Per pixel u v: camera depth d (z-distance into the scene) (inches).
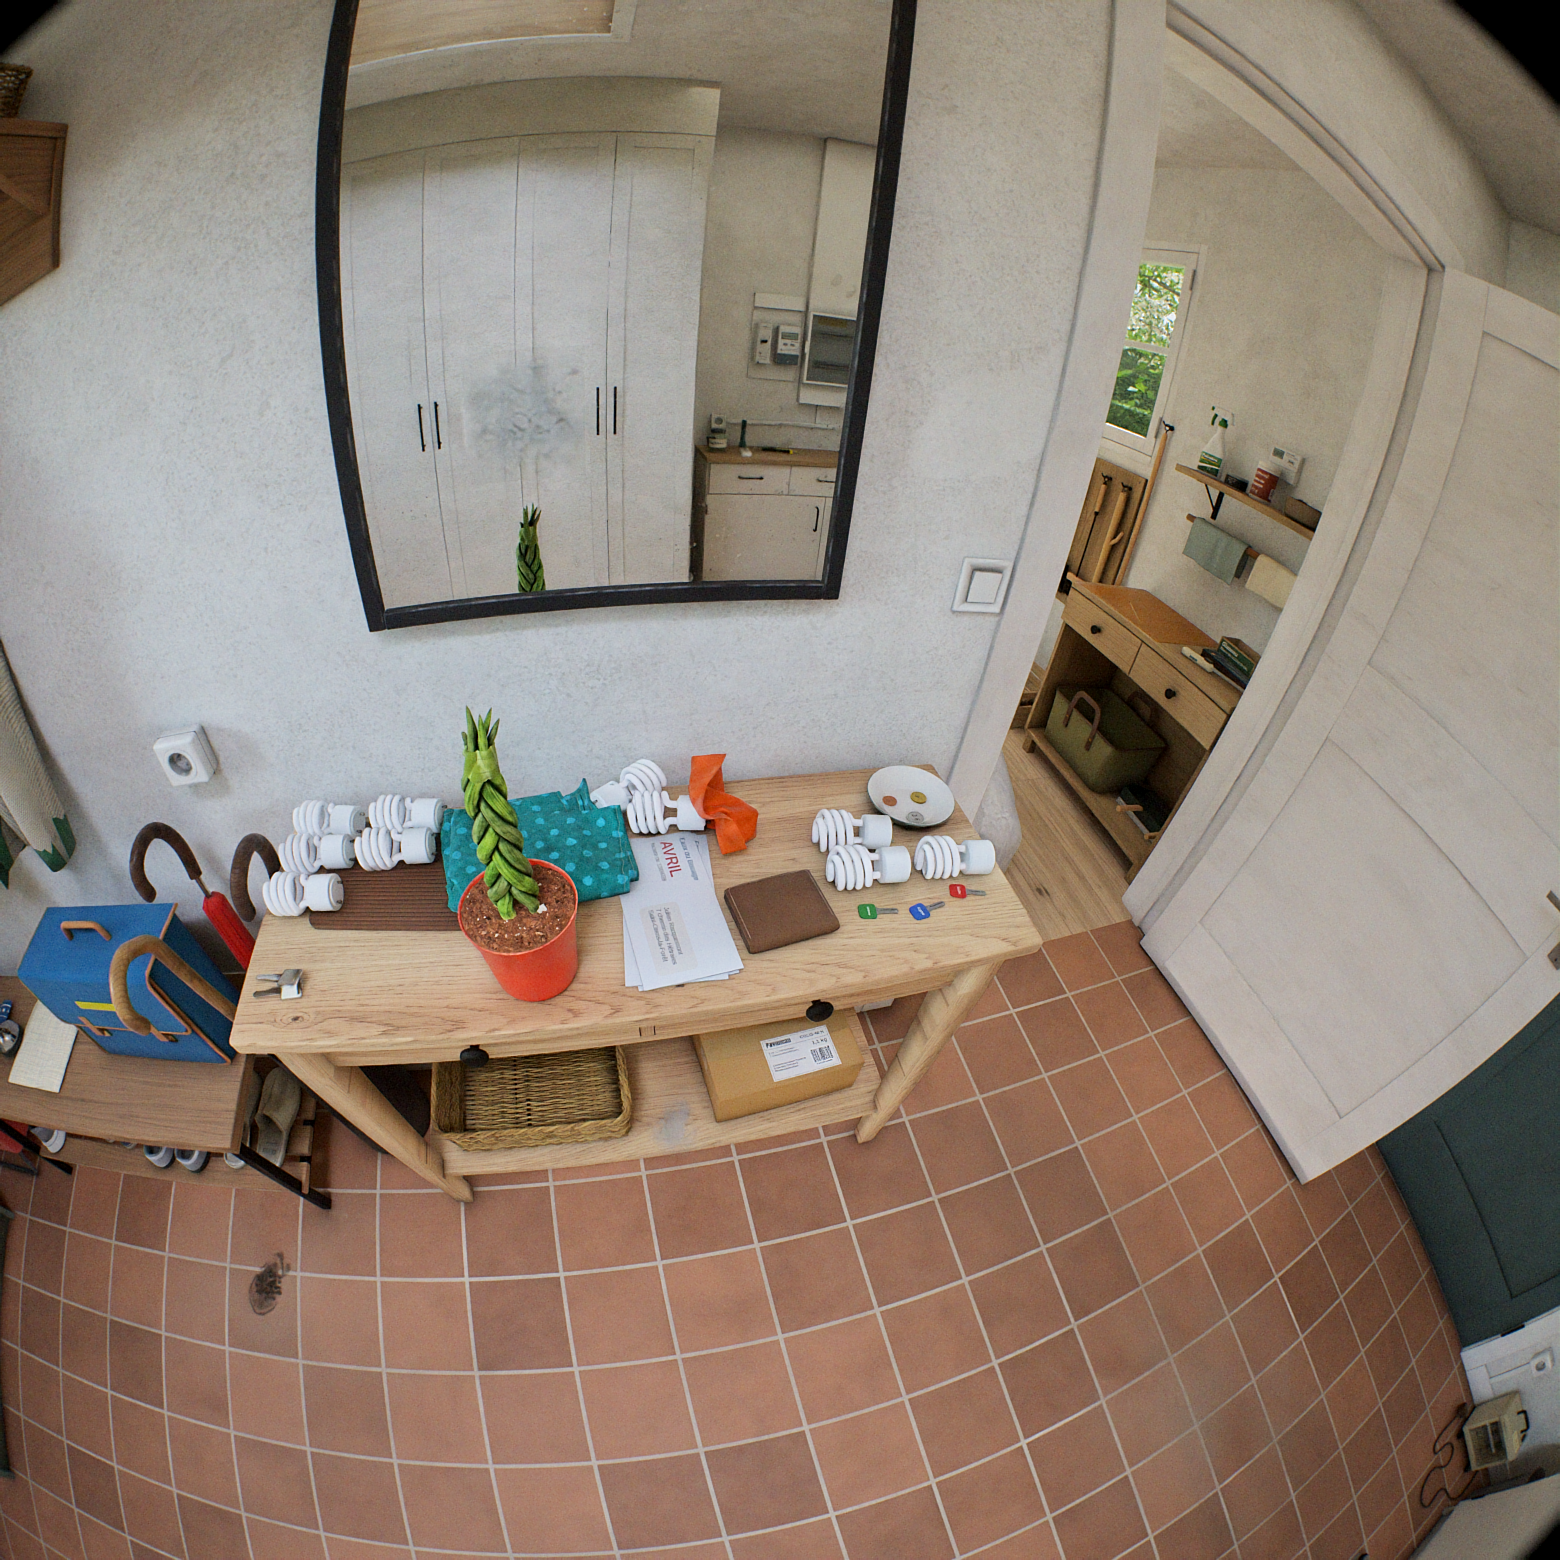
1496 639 24.21
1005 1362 35.57
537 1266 39.90
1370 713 37.16
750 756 35.90
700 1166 47.96
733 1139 42.79
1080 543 92.89
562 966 23.70
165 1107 27.74
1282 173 31.53
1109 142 14.63
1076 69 12.09
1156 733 82.07
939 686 35.53
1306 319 40.96
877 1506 26.99
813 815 34.27
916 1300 40.01
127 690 22.11
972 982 31.77
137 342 12.41
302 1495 19.89
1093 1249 42.38
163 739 23.68
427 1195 42.54
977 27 10.96
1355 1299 32.55
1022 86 13.15
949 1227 44.70
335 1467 22.99
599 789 31.68
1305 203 31.54
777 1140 50.24
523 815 30.34
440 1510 22.93
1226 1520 19.49
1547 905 21.47
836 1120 44.61
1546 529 17.08
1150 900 68.27
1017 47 11.58
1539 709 21.43
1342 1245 37.63
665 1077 46.05
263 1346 28.66
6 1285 18.64
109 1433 14.80
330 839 27.13
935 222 18.15
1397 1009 35.80
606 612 27.97
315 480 19.92
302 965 23.90
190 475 17.39
